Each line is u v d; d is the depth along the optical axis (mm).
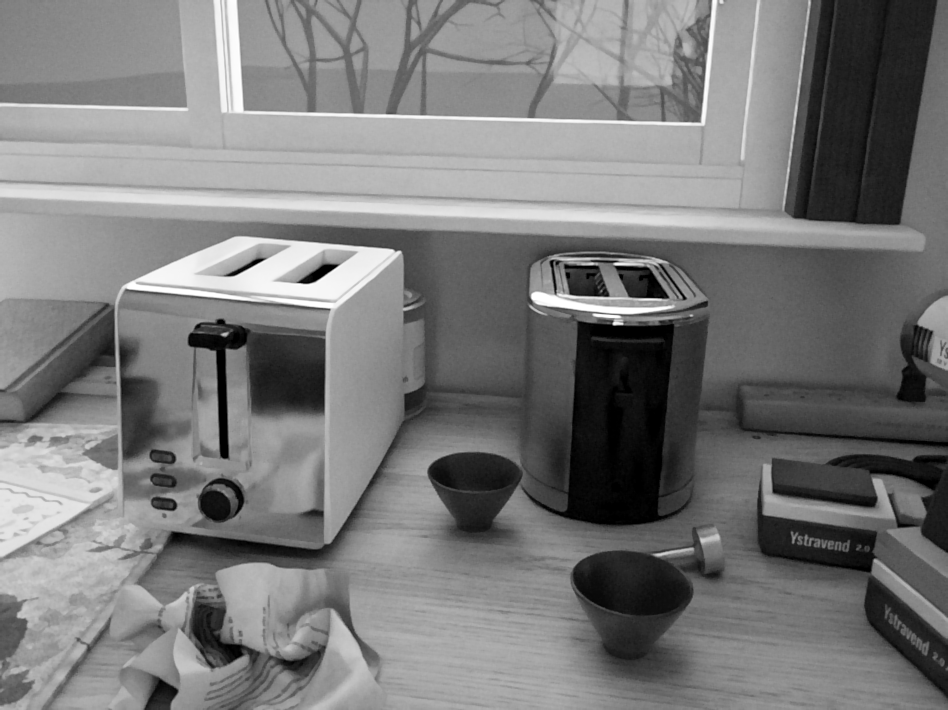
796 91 938
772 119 950
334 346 613
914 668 545
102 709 496
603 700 511
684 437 710
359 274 693
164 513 655
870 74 863
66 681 518
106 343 1034
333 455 635
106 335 1030
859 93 870
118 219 1038
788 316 957
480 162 1010
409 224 916
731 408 997
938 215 903
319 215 928
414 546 674
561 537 691
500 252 982
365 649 539
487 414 939
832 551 652
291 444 626
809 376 973
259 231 1017
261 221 940
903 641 552
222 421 683
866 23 850
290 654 511
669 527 710
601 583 572
